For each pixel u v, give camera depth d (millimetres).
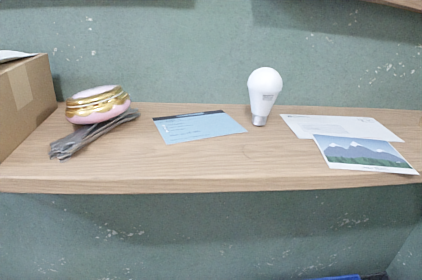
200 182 322
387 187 757
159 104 534
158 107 518
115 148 365
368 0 461
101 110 360
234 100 564
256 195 705
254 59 525
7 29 439
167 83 529
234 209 721
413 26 523
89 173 309
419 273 836
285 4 480
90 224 691
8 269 758
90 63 492
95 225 695
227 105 554
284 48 521
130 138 395
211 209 711
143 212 689
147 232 727
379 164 366
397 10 503
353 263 942
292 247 836
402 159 383
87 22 456
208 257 811
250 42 508
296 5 483
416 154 406
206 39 496
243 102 568
